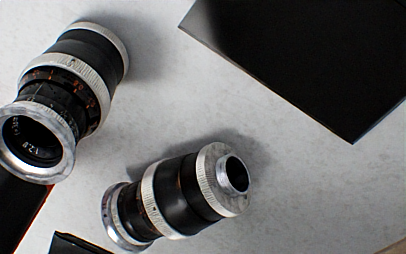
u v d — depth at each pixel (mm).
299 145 244
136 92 248
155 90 245
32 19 239
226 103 240
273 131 243
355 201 254
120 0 224
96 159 276
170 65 236
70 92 203
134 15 227
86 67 208
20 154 207
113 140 267
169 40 229
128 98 251
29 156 208
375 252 269
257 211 271
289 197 262
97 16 231
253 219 275
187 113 248
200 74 235
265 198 265
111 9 227
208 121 248
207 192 230
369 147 236
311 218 266
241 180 245
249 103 238
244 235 282
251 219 275
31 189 245
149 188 243
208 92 239
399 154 235
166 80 241
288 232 274
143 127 258
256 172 258
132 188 257
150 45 233
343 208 258
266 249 285
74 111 201
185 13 221
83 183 288
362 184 248
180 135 256
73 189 292
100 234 307
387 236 262
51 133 214
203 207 235
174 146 260
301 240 276
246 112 241
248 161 255
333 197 256
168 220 241
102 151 272
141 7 224
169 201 238
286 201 264
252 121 243
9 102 268
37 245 327
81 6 230
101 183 285
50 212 307
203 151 237
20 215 236
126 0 224
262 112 239
